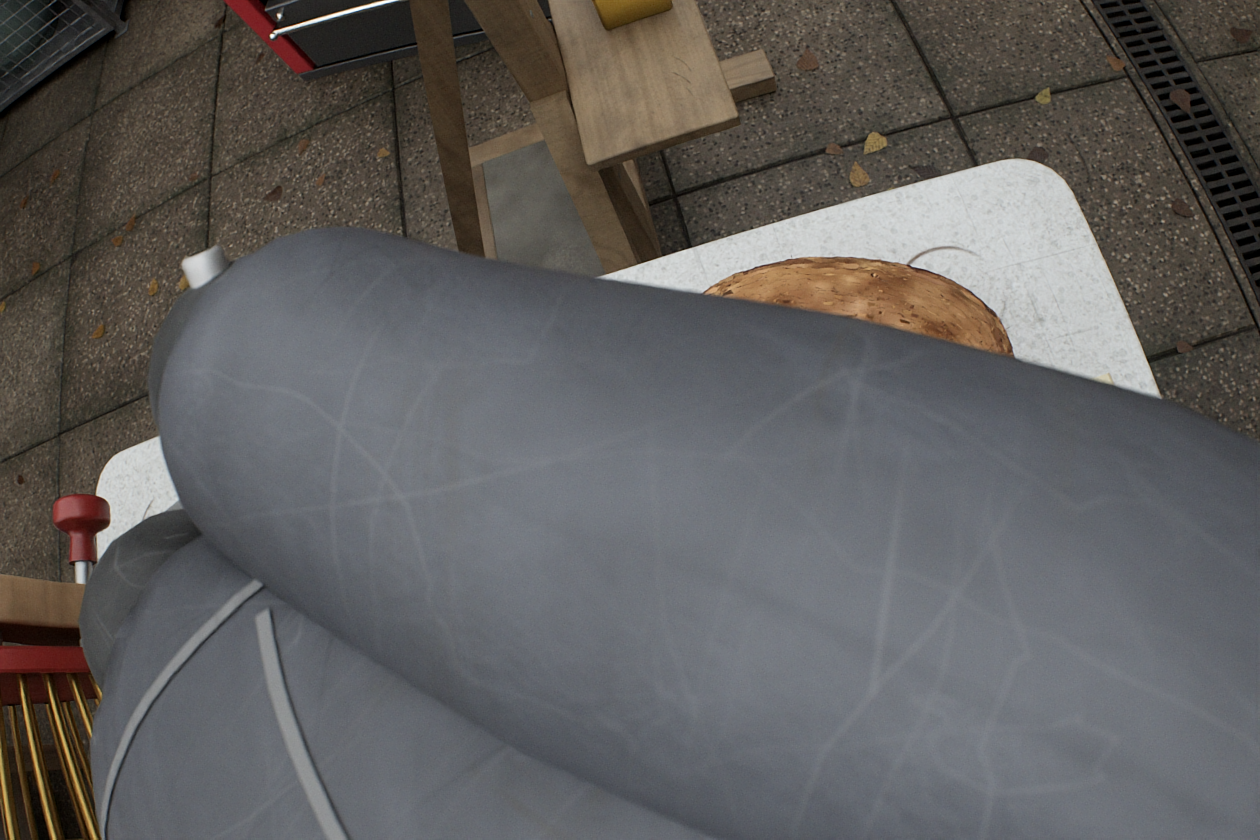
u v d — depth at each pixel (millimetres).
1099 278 425
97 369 1628
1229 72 1150
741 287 392
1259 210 1104
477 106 1512
